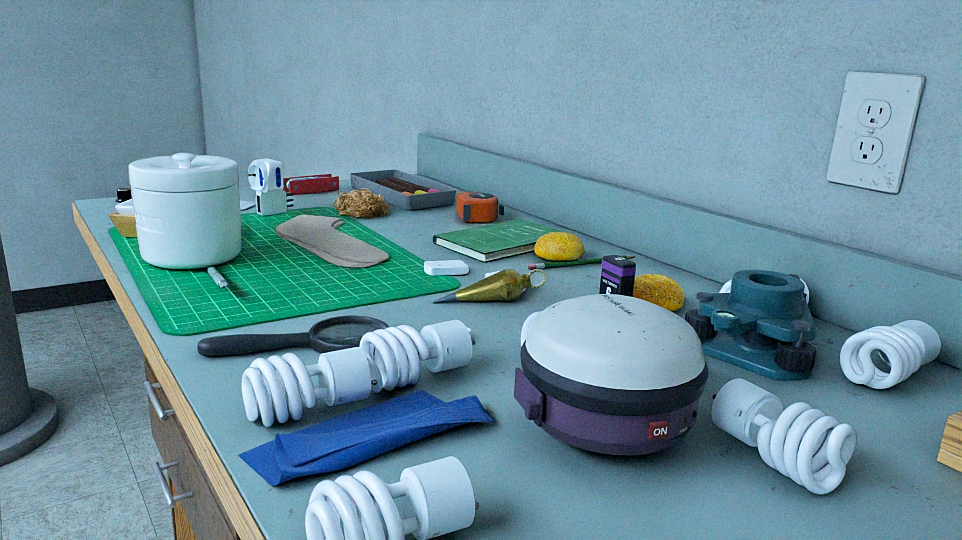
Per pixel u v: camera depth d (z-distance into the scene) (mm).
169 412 1100
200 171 906
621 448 534
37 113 2940
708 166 998
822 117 855
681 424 544
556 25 1217
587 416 530
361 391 609
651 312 566
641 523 495
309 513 424
